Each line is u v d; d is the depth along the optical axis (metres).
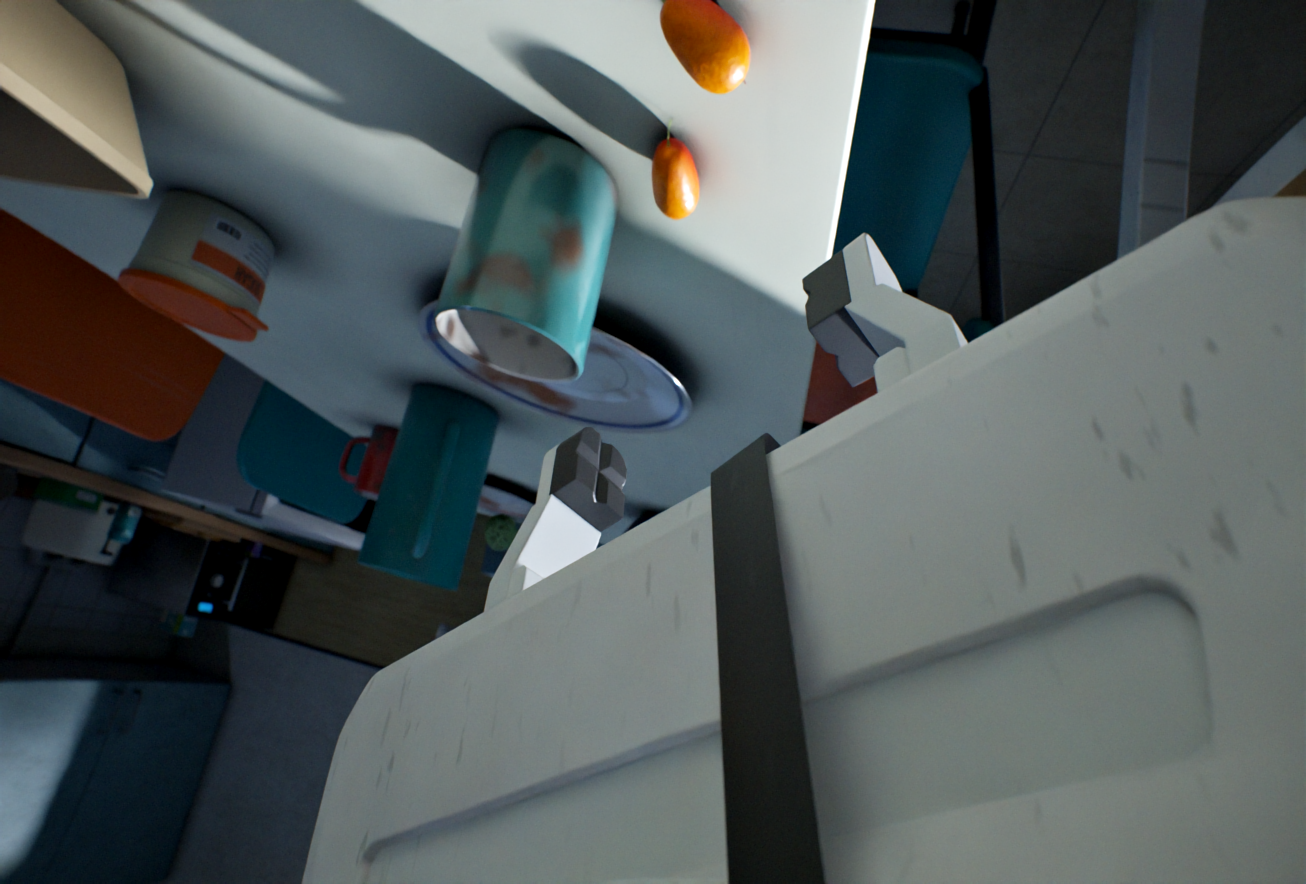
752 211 0.394
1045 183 1.439
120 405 1.011
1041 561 0.081
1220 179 1.329
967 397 0.097
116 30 0.401
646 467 0.947
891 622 0.090
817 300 0.145
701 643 0.109
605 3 0.297
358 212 0.515
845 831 0.084
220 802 3.080
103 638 2.947
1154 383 0.081
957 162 0.760
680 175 0.353
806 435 0.116
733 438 0.747
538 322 0.356
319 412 1.163
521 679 0.136
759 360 0.561
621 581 0.129
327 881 0.148
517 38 0.327
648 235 0.442
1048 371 0.091
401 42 0.348
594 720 0.117
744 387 0.617
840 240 0.930
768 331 0.514
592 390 0.702
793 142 0.340
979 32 0.668
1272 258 0.078
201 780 3.116
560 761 0.118
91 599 2.864
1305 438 0.069
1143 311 0.086
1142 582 0.074
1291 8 1.065
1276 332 0.075
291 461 1.374
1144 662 0.072
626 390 0.677
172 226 0.544
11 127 0.449
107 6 0.386
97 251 0.737
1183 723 0.068
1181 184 0.490
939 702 0.084
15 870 2.451
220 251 0.552
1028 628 0.081
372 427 1.163
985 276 0.623
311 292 0.684
